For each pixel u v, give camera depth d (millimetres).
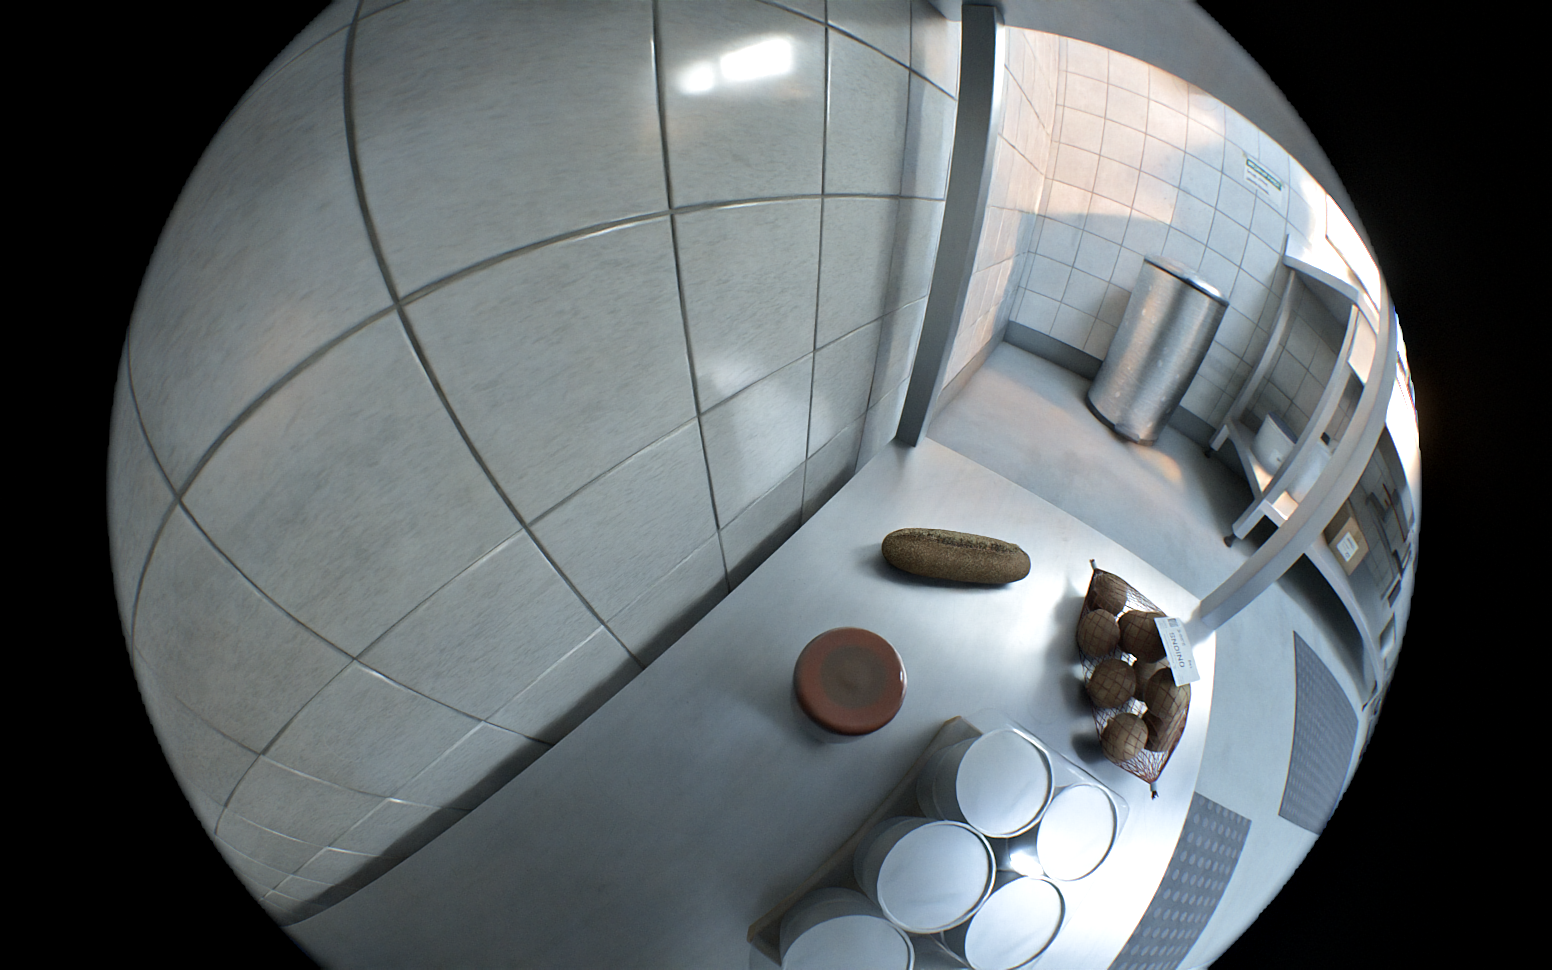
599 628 328
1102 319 1030
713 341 264
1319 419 255
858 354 446
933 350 464
